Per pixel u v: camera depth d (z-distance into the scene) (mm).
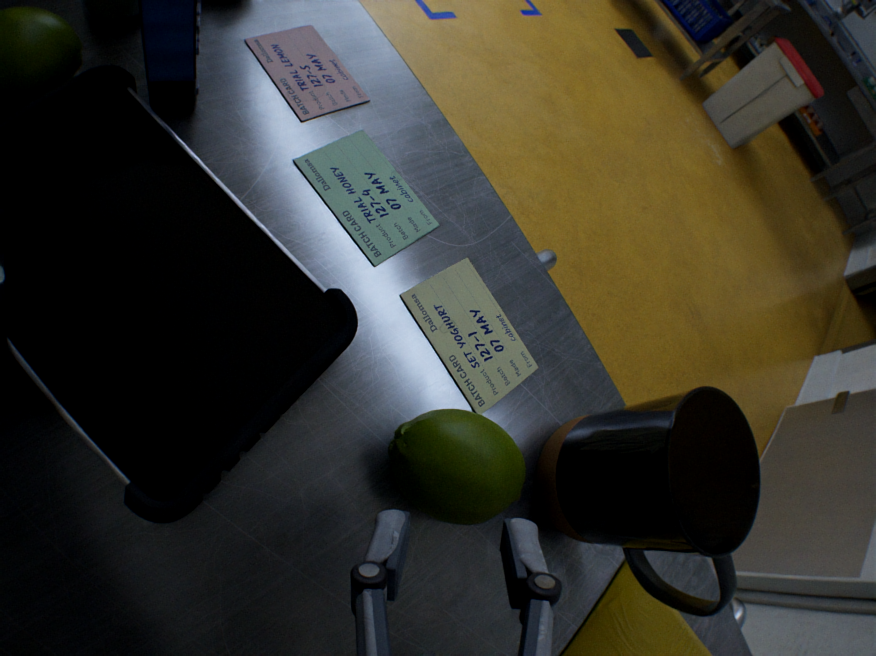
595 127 1982
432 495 206
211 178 221
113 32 257
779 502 1437
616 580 283
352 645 212
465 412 229
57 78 205
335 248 277
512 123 1744
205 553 199
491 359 296
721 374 1827
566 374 319
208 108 270
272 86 295
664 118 2326
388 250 290
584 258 1665
